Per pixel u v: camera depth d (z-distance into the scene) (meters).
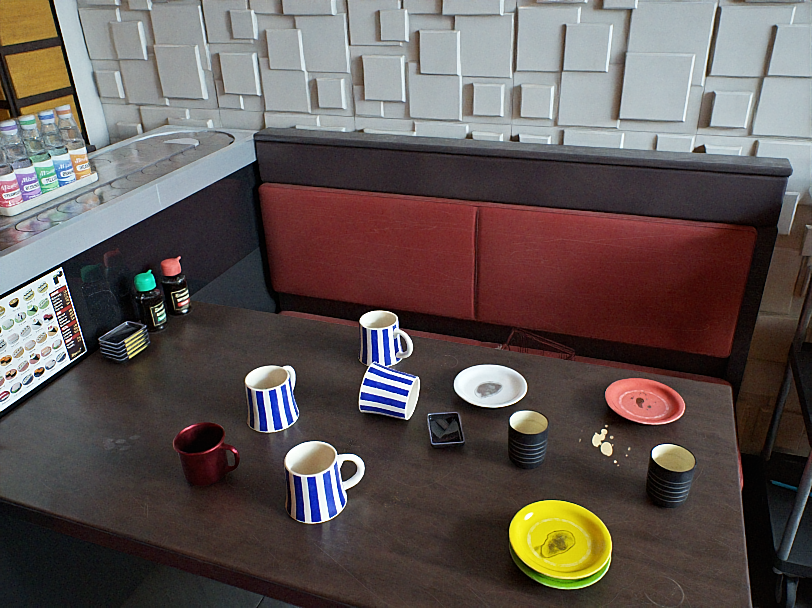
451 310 2.104
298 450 1.143
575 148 1.836
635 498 1.140
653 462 1.093
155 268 1.795
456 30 1.893
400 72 1.990
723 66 1.708
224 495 1.176
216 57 2.197
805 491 1.601
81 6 2.283
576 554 0.992
